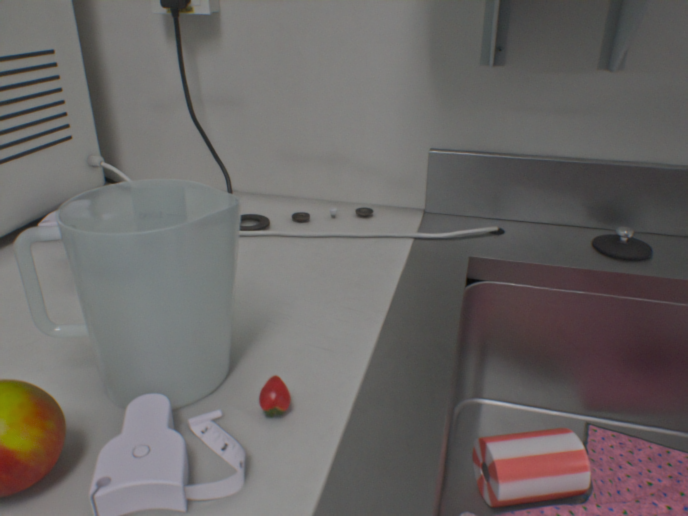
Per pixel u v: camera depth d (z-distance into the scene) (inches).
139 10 31.98
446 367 19.01
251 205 32.88
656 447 26.76
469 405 29.65
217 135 33.96
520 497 22.83
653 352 26.46
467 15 27.82
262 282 24.40
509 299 27.21
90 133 32.35
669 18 25.75
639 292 25.45
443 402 17.42
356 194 33.25
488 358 28.84
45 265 25.85
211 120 33.65
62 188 30.69
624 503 23.02
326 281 24.49
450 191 30.99
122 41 33.02
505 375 29.02
